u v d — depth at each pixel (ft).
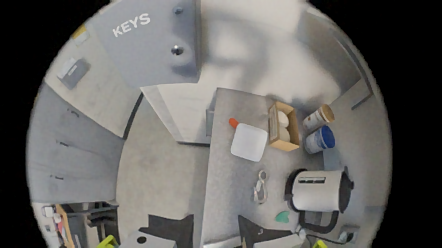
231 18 0.406
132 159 4.097
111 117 3.044
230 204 1.057
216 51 0.831
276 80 1.049
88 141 2.161
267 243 0.173
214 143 1.193
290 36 0.389
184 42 0.555
